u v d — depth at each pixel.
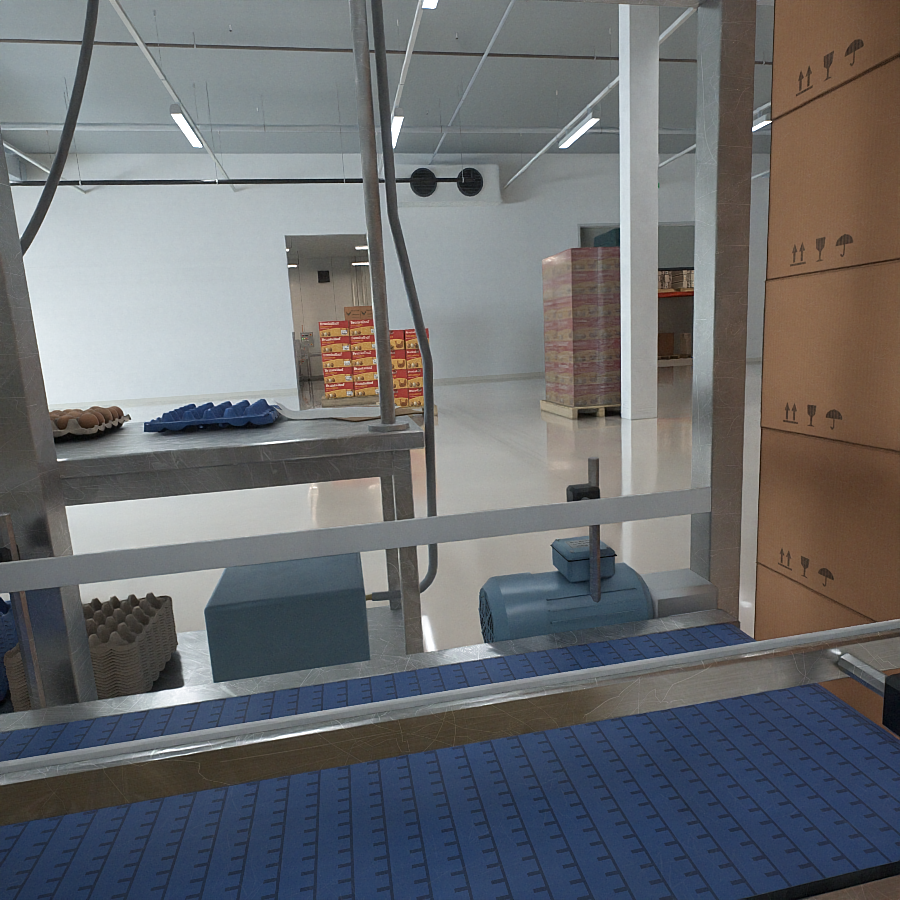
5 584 0.578
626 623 0.761
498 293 15.801
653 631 0.737
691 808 0.458
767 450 1.383
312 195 14.577
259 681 0.674
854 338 1.125
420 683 0.647
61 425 1.398
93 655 1.401
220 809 0.484
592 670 0.336
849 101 1.094
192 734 0.299
